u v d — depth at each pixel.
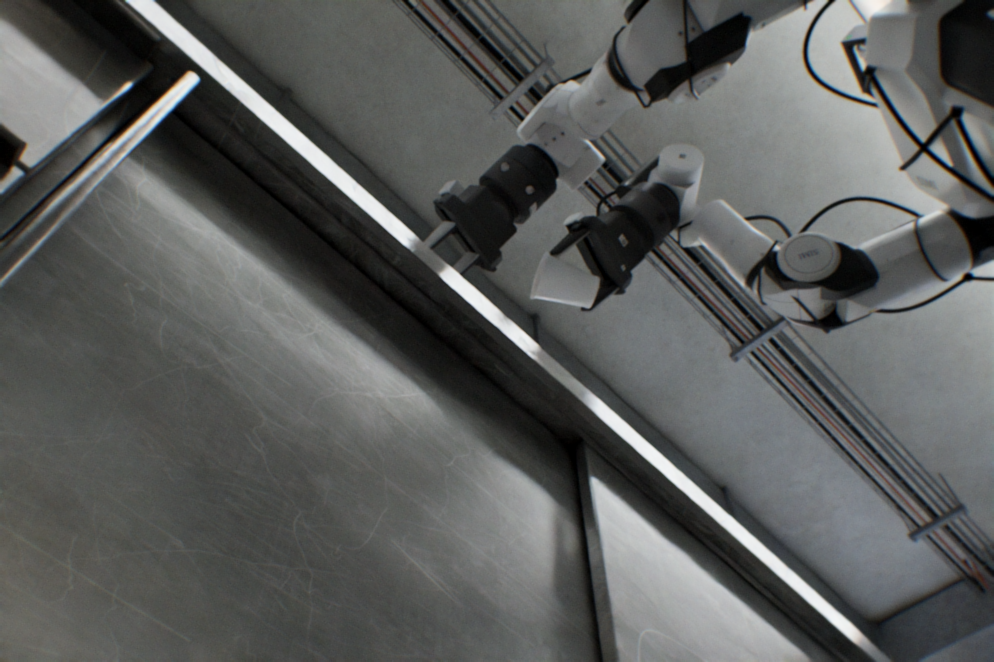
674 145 1.315
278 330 0.653
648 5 0.987
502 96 2.792
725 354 3.534
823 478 3.878
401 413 0.712
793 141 3.054
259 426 0.569
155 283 0.580
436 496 0.674
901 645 4.187
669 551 0.900
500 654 0.610
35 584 0.387
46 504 0.416
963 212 1.026
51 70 0.602
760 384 3.610
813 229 3.233
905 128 0.986
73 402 0.466
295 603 0.496
